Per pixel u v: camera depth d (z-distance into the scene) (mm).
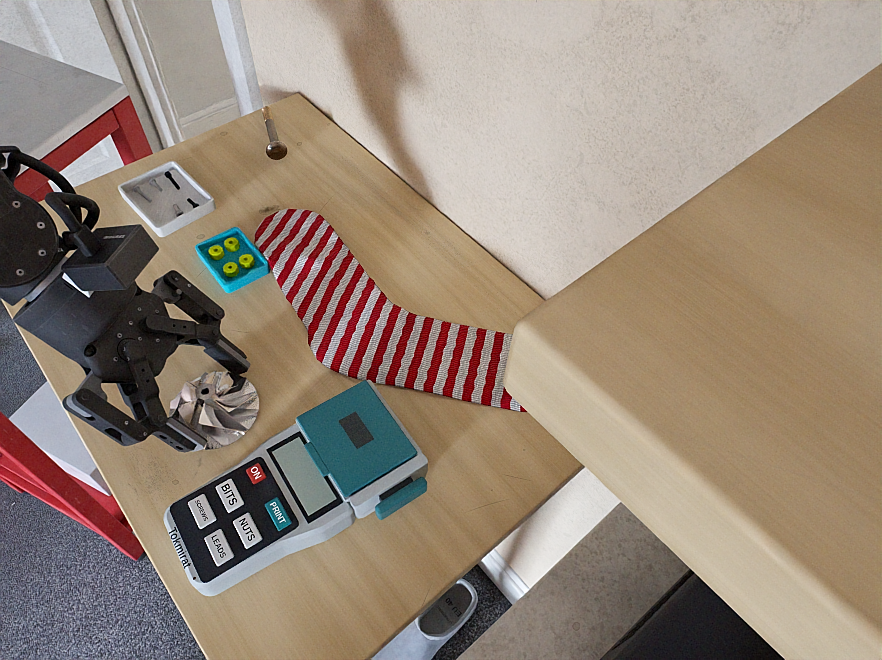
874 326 97
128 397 493
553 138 515
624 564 438
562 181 533
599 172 495
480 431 551
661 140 434
